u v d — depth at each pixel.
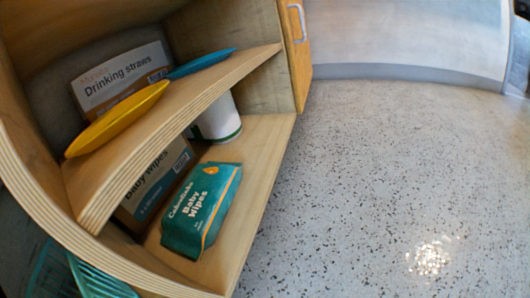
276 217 0.366
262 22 0.394
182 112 0.140
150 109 0.174
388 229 0.272
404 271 0.193
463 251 0.151
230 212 0.300
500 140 0.267
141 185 0.288
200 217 0.241
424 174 0.337
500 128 0.299
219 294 0.168
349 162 0.446
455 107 0.503
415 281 0.167
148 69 0.380
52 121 0.173
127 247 0.116
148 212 0.297
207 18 0.415
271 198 0.412
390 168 0.390
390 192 0.337
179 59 0.530
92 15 0.137
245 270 0.277
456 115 0.462
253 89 0.534
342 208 0.345
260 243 0.322
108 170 0.084
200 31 0.447
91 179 0.080
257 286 0.247
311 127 0.616
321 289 0.221
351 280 0.219
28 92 0.096
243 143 0.469
